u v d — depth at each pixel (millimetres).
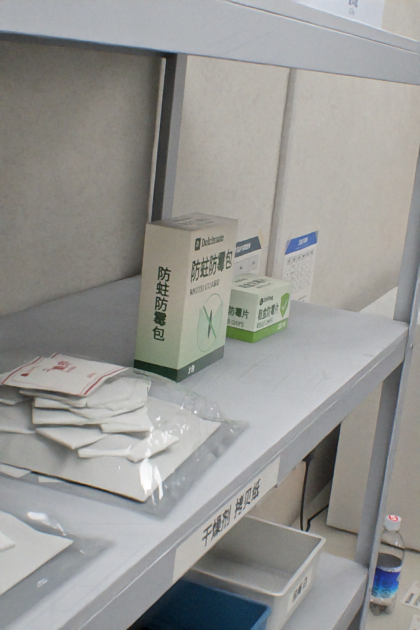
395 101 2582
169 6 489
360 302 2657
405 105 2694
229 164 1629
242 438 810
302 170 1984
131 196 1336
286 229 1965
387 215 2750
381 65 879
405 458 2313
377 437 1319
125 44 457
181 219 953
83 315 1134
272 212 1869
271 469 810
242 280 1143
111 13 440
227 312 1014
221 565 1311
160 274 913
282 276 1997
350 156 2287
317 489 2633
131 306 1199
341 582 1305
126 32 455
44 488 677
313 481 2575
